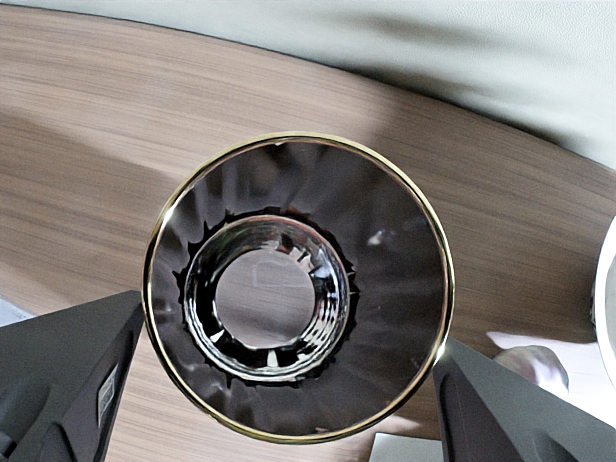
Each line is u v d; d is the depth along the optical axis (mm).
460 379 90
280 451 216
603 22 161
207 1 224
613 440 67
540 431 70
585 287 255
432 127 257
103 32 241
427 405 230
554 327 248
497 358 219
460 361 95
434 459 225
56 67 233
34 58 232
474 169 257
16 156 222
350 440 222
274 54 252
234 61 248
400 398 83
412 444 225
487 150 260
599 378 247
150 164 232
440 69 240
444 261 89
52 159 225
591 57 186
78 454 60
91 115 232
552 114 247
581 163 270
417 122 257
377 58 246
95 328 80
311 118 248
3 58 230
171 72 242
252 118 243
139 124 235
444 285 89
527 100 242
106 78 236
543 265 253
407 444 224
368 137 251
